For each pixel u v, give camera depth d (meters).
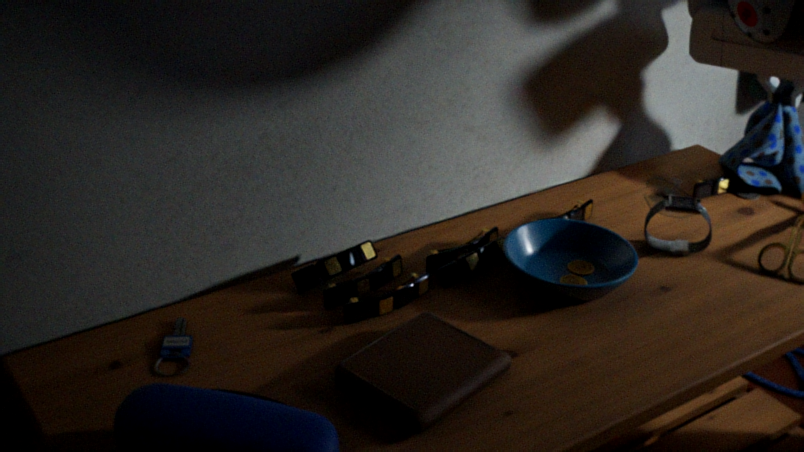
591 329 0.858
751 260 0.971
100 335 0.824
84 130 0.775
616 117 1.134
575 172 1.133
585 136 1.117
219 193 0.870
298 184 0.915
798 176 1.093
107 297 0.849
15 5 0.706
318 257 0.966
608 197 1.078
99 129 0.781
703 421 1.152
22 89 0.734
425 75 0.948
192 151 0.837
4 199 0.761
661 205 0.967
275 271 0.942
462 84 0.979
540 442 0.730
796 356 1.399
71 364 0.789
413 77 0.940
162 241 0.857
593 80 1.086
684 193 1.093
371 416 0.748
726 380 0.824
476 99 0.998
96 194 0.803
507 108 1.029
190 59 0.801
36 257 0.796
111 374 0.780
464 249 0.935
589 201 1.026
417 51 0.930
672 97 1.178
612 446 1.109
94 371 0.783
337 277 0.916
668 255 0.974
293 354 0.812
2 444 0.850
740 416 1.163
